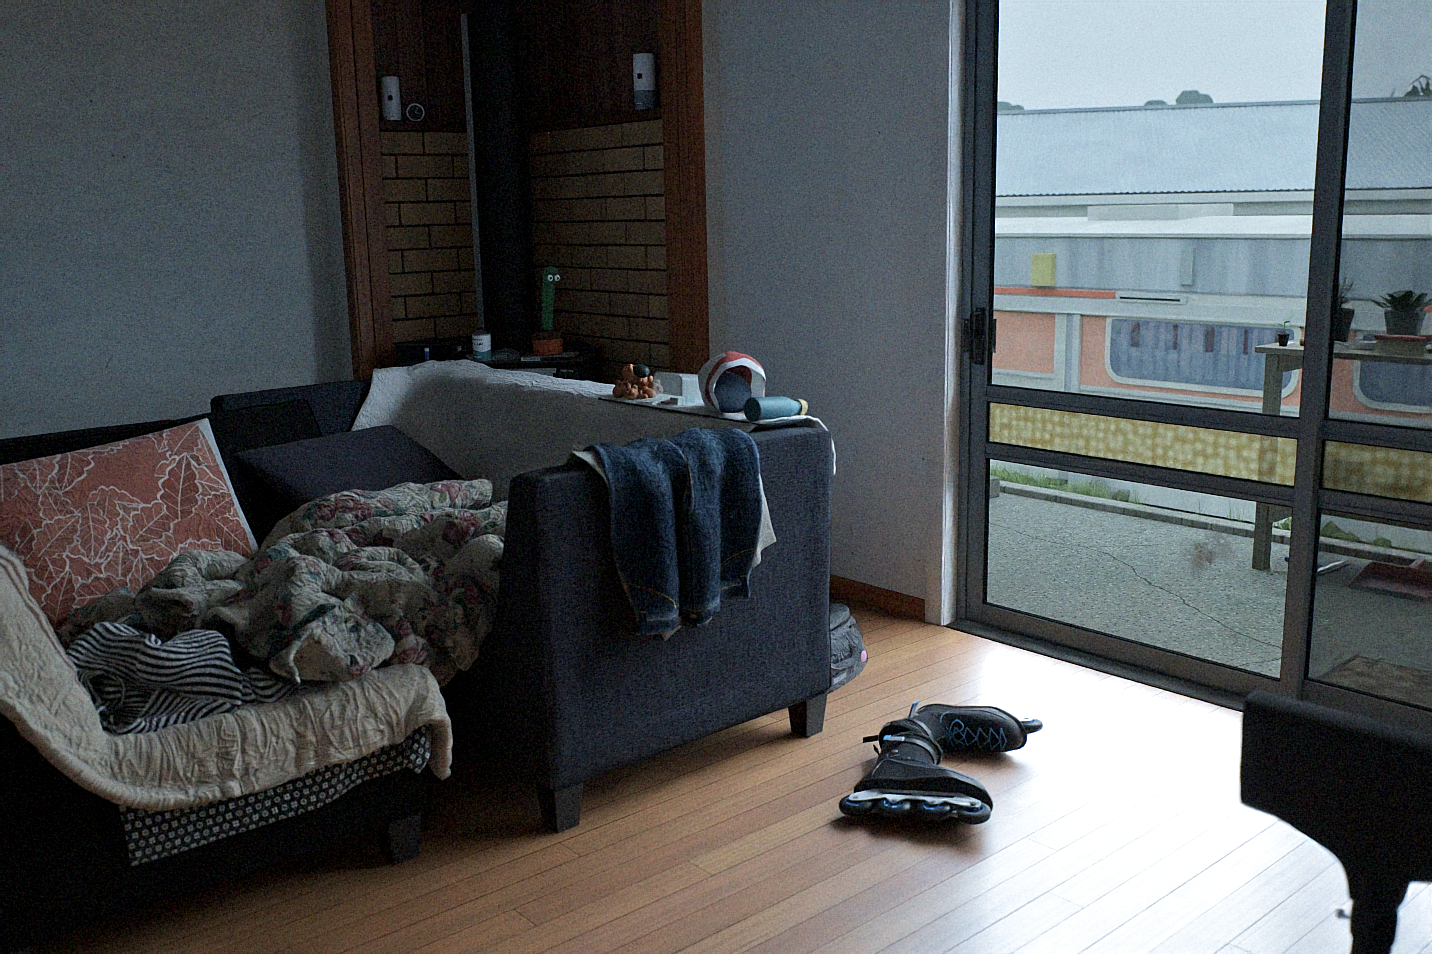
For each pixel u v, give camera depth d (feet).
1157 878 8.089
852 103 12.967
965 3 11.970
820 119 13.331
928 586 13.110
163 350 14.633
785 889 8.075
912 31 12.257
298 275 15.536
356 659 7.806
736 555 9.377
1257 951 7.266
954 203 12.268
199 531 9.916
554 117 16.841
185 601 8.304
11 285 13.520
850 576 14.008
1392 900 3.992
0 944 6.854
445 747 8.322
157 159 14.293
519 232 15.431
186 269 14.670
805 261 13.807
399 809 8.348
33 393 13.810
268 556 8.937
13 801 6.806
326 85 15.179
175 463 9.955
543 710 8.628
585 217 16.159
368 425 13.214
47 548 9.047
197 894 8.151
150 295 14.454
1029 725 9.977
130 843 7.220
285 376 15.610
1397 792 3.899
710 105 14.353
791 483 9.769
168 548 9.682
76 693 6.906
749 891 8.061
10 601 6.563
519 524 8.492
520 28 15.266
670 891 8.082
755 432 9.805
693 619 9.126
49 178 13.610
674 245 14.630
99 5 13.679
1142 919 7.629
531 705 8.729
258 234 15.149
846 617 11.697
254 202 15.064
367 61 15.007
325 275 15.756
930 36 12.106
